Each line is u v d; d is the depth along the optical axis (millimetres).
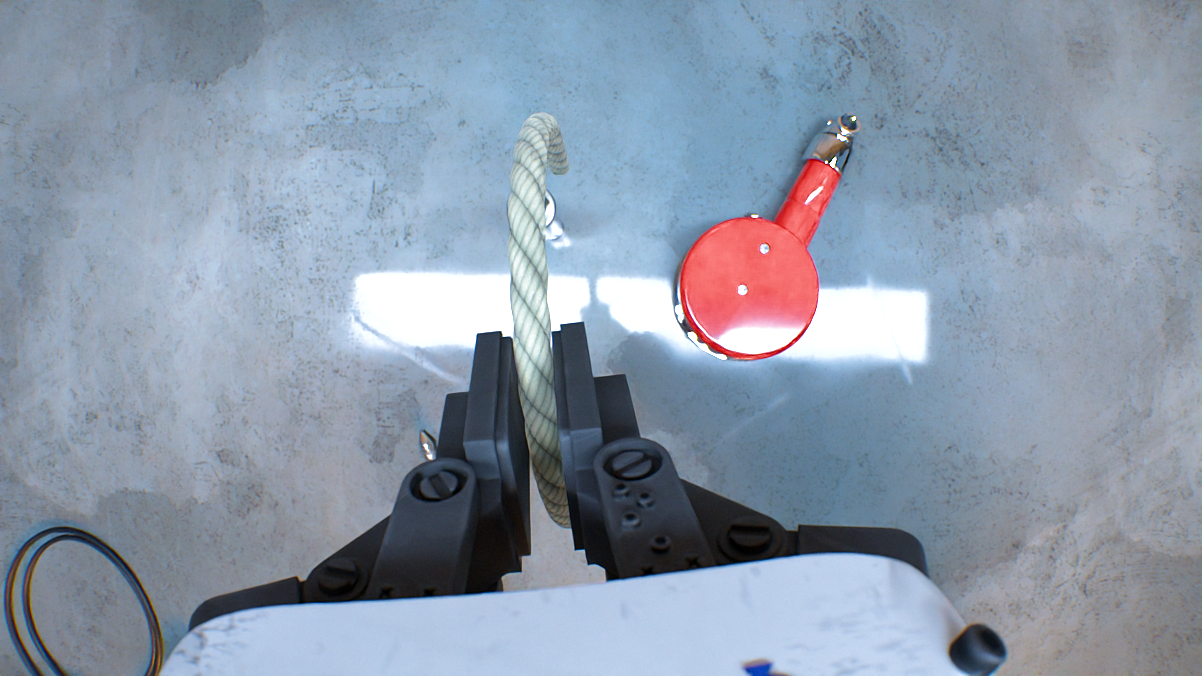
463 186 315
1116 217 305
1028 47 300
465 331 320
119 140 318
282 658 65
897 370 315
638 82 309
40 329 328
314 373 323
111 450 331
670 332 317
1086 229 306
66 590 340
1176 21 295
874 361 315
